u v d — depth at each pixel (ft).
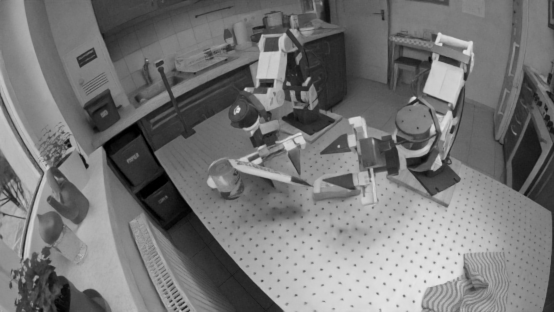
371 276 1.238
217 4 4.941
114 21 2.693
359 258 1.359
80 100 2.885
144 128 3.436
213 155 2.590
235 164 1.311
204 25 5.009
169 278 1.593
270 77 1.749
